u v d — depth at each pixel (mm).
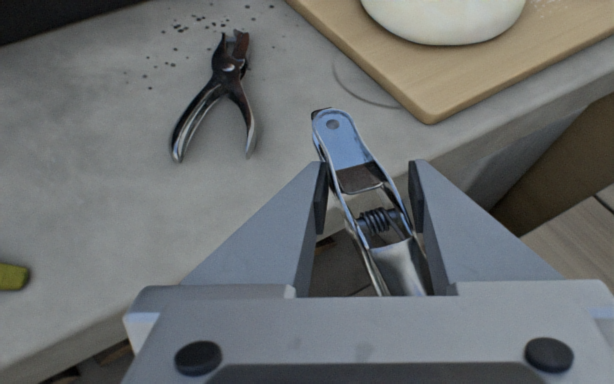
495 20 385
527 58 404
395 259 154
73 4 397
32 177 342
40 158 350
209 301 84
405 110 391
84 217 330
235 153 362
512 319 78
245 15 433
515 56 404
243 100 363
